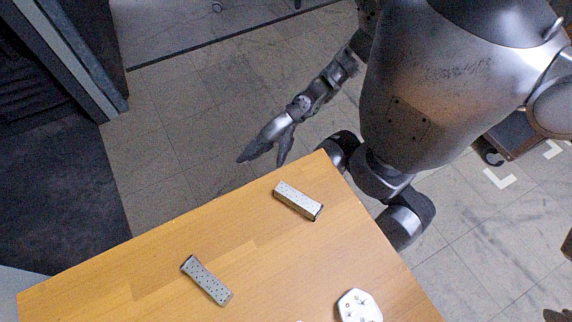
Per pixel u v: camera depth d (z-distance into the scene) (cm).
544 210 143.2
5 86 134.6
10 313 37.5
